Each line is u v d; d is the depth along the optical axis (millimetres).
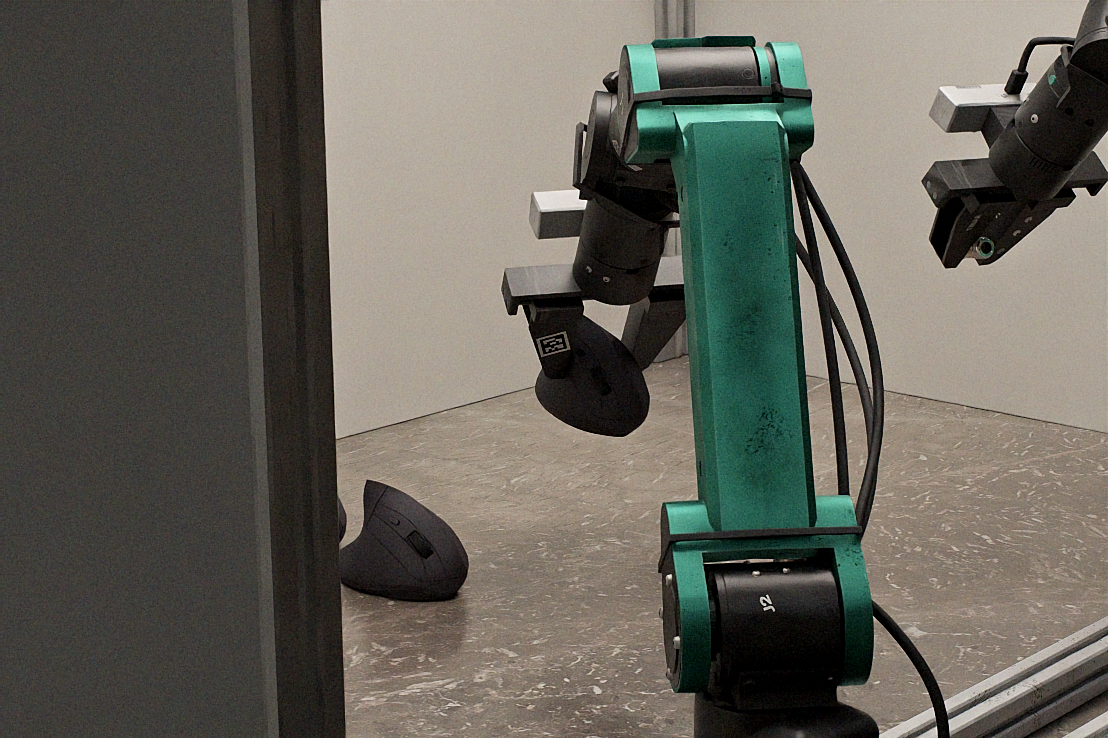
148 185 703
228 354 690
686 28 2179
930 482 1802
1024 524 1689
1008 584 1554
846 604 1002
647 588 1553
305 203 691
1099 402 1945
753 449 1028
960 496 1763
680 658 999
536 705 1344
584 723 1316
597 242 1431
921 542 1648
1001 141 1512
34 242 755
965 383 2039
